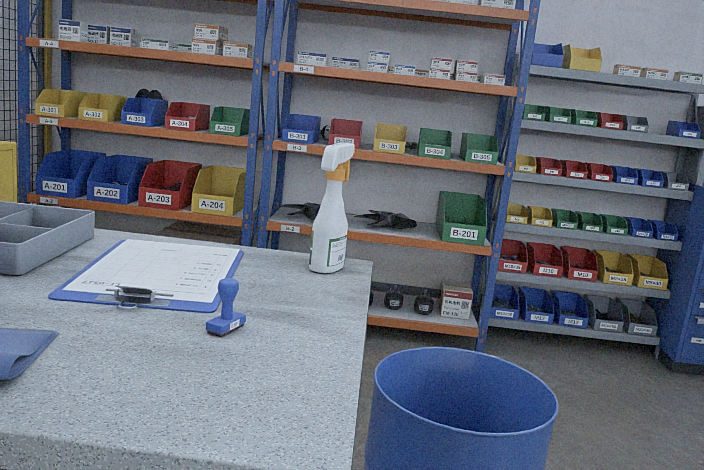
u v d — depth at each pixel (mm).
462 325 3125
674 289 3154
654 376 3036
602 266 3240
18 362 632
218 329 762
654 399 2779
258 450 538
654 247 3141
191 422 570
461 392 1608
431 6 2772
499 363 1552
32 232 1016
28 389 594
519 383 1514
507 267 3217
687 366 3100
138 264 1004
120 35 3129
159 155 3484
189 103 3167
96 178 3152
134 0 3304
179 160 3483
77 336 723
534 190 3398
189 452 524
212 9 3290
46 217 1142
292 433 571
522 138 3341
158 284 920
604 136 3035
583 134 3039
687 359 3060
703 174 3042
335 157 1032
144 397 604
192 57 2886
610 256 3400
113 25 3340
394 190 3446
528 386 1489
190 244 1170
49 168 3187
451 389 1610
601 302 3461
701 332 3025
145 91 3284
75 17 3342
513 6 2858
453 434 1201
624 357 3243
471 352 1581
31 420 543
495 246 2995
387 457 1304
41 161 3441
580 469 2164
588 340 3438
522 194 3407
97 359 672
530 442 1232
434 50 3268
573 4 3174
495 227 2988
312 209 3185
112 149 3493
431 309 3226
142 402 595
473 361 1583
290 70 2873
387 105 3346
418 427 1232
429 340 3199
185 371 667
